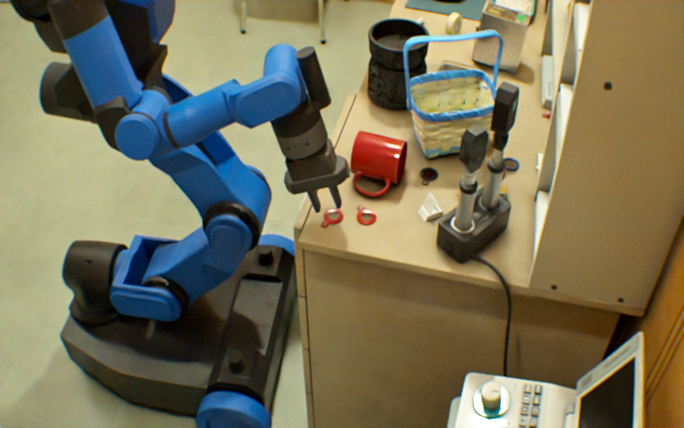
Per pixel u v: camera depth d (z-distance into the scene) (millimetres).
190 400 1743
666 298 1028
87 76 1056
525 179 1354
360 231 1253
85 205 2433
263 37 3269
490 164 1163
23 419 1798
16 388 1870
